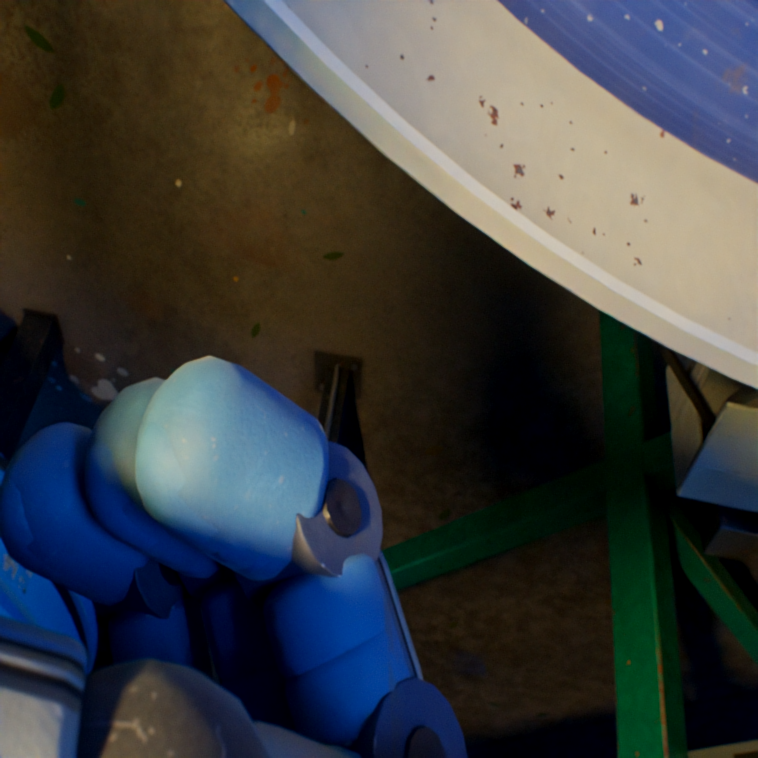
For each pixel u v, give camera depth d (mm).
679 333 581
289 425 78
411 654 82
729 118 601
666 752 1161
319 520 79
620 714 1234
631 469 1434
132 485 82
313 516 78
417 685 80
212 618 91
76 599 1762
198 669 97
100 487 83
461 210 540
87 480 85
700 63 578
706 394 1097
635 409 1491
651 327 581
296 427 79
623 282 567
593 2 561
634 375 1531
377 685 77
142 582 94
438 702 81
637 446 1448
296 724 80
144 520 83
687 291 587
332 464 82
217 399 74
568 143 579
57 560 89
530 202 549
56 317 2141
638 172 601
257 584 83
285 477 76
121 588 94
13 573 1507
